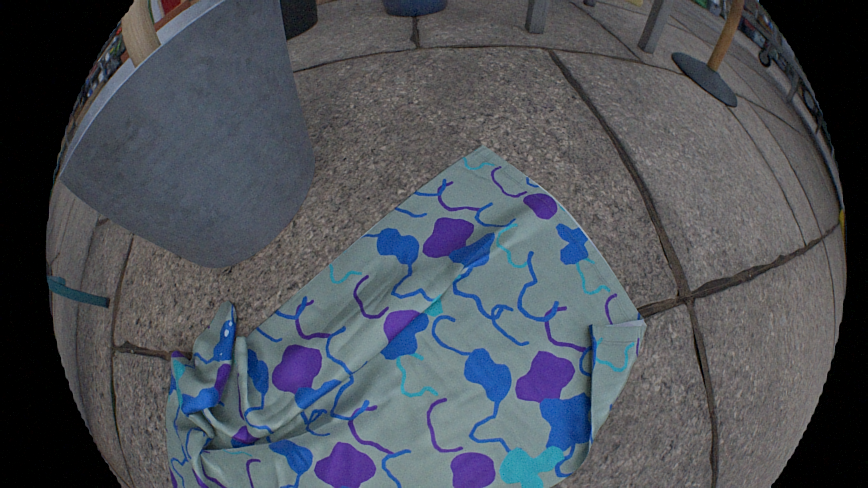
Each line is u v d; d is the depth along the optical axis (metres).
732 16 0.334
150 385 0.238
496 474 0.224
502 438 0.240
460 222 0.341
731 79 0.661
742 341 0.263
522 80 0.481
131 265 0.318
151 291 0.300
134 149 0.119
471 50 0.534
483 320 0.291
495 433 0.242
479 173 0.373
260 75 0.194
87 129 0.066
